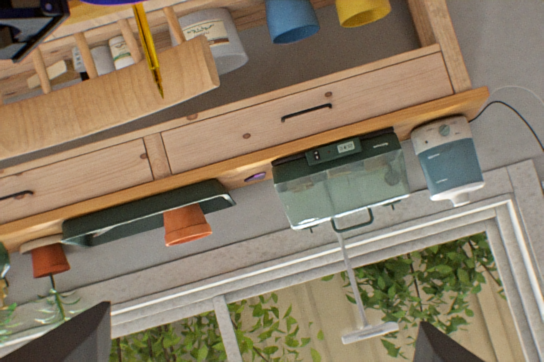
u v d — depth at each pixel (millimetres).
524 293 2685
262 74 2704
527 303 2682
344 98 2347
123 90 1333
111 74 1341
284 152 2324
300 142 2324
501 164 2641
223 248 2647
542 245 2600
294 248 2636
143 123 2708
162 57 1315
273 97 2359
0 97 1359
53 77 2527
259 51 2711
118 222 2359
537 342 2670
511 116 2653
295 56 2704
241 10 2518
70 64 2520
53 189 2364
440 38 2346
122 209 2366
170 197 2361
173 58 1307
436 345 178
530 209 2612
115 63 2449
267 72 2704
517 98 2657
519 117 2651
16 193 2331
